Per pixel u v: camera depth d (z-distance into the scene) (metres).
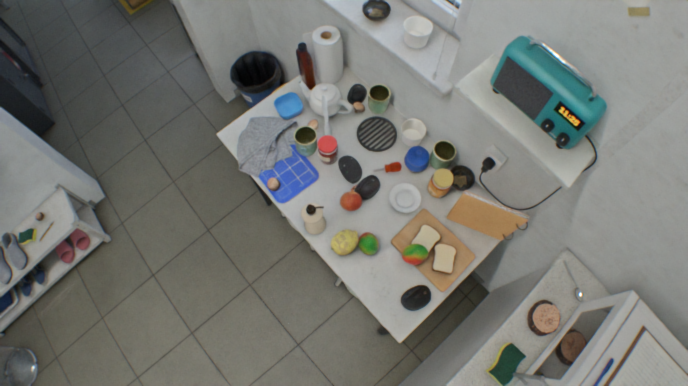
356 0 1.215
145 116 2.350
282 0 1.563
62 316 1.849
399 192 1.293
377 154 1.358
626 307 0.767
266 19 1.848
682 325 0.831
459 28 1.067
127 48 2.608
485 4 0.782
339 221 1.264
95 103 2.414
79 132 2.324
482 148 1.166
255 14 1.917
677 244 0.718
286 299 1.895
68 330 1.820
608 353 0.727
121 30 2.695
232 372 1.756
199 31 1.804
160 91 2.426
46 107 2.370
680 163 0.607
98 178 2.182
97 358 1.766
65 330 1.819
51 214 1.740
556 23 0.667
